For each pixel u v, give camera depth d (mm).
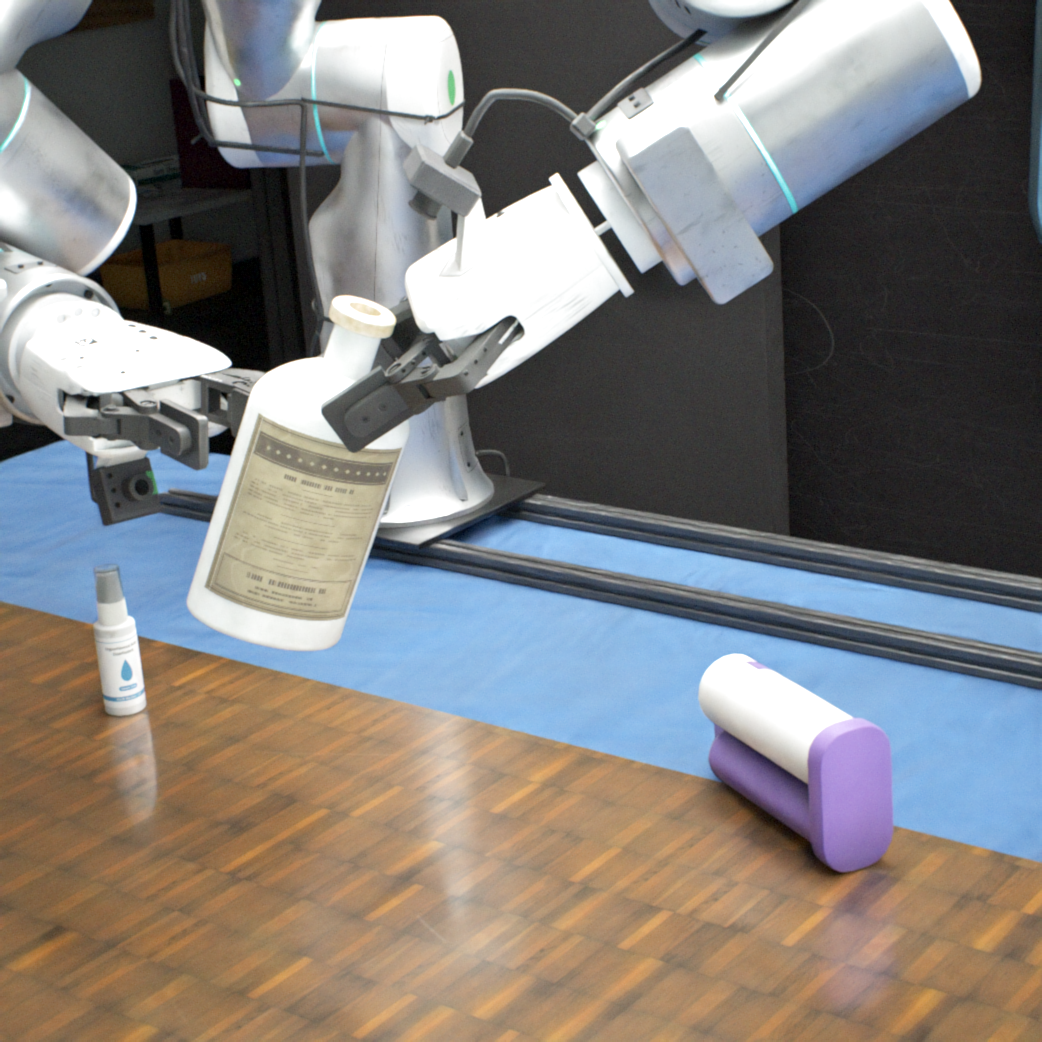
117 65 6401
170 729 1562
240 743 1530
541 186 2977
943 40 1086
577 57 2876
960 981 1166
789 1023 1139
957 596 1699
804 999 1160
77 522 2044
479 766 1466
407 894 1303
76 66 6286
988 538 2954
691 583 1773
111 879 1348
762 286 2805
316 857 1357
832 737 1259
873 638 1596
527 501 1944
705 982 1184
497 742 1500
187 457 1227
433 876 1322
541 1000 1178
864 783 1275
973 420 2915
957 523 2979
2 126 1376
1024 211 2777
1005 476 2909
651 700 1555
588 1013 1163
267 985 1214
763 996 1166
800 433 3104
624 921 1253
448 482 1895
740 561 1814
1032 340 2823
